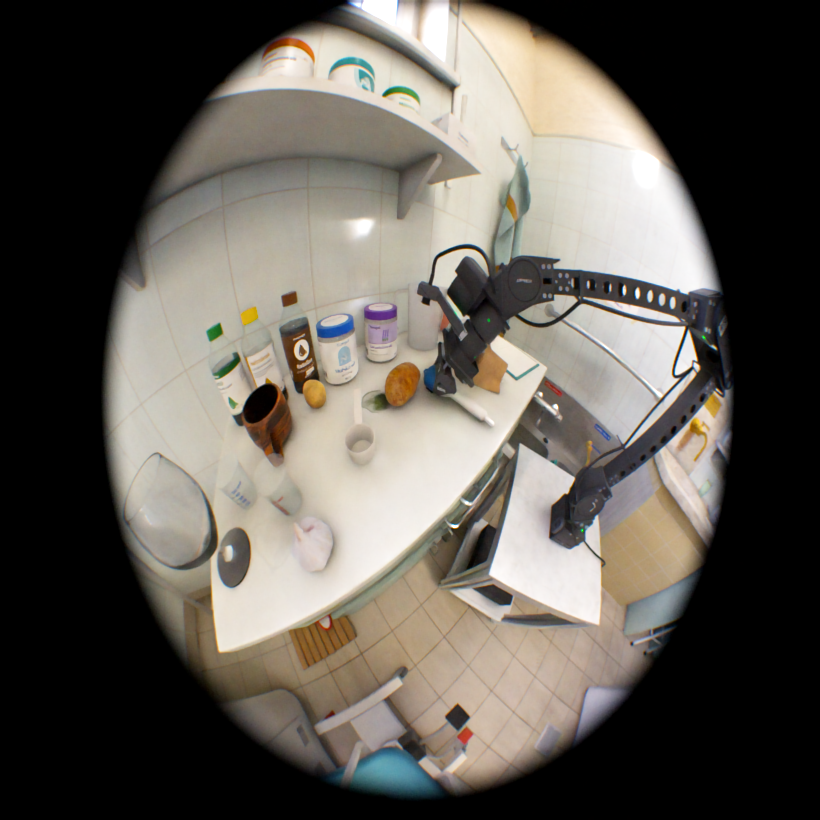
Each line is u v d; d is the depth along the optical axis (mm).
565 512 290
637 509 319
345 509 186
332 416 290
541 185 552
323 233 285
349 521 176
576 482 270
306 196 215
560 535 276
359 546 158
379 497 204
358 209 304
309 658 311
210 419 231
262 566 107
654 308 70
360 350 470
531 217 705
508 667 340
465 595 565
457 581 446
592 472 233
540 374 487
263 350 216
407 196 315
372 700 223
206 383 203
